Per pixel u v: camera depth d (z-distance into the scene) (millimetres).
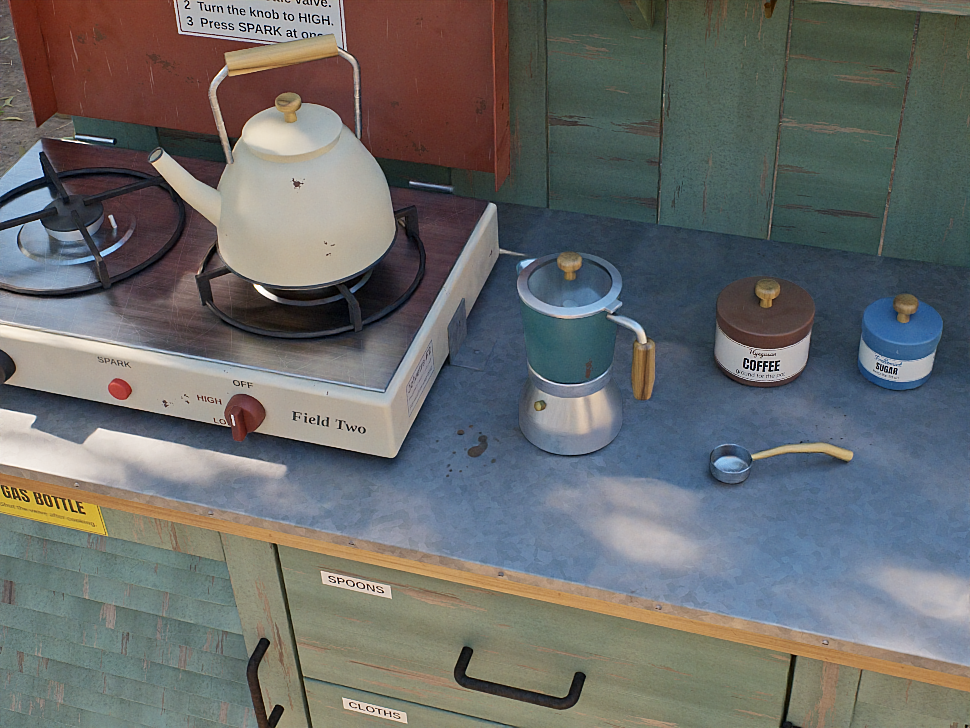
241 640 1505
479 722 1452
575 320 1268
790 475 1339
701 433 1387
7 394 1473
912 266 1575
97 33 1640
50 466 1389
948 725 1251
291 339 1382
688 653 1287
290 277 1369
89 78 1680
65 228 1498
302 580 1393
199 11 1581
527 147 1646
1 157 3473
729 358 1430
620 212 1663
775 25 1462
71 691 1675
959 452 1353
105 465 1387
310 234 1345
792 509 1307
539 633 1333
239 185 1354
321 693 1506
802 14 1446
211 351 1373
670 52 1516
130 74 1659
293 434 1377
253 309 1420
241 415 1350
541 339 1297
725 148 1568
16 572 1545
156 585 1474
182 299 1437
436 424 1412
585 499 1327
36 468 1388
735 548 1274
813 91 1495
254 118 1376
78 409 1451
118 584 1512
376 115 1589
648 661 1311
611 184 1643
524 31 1553
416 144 1595
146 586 1477
